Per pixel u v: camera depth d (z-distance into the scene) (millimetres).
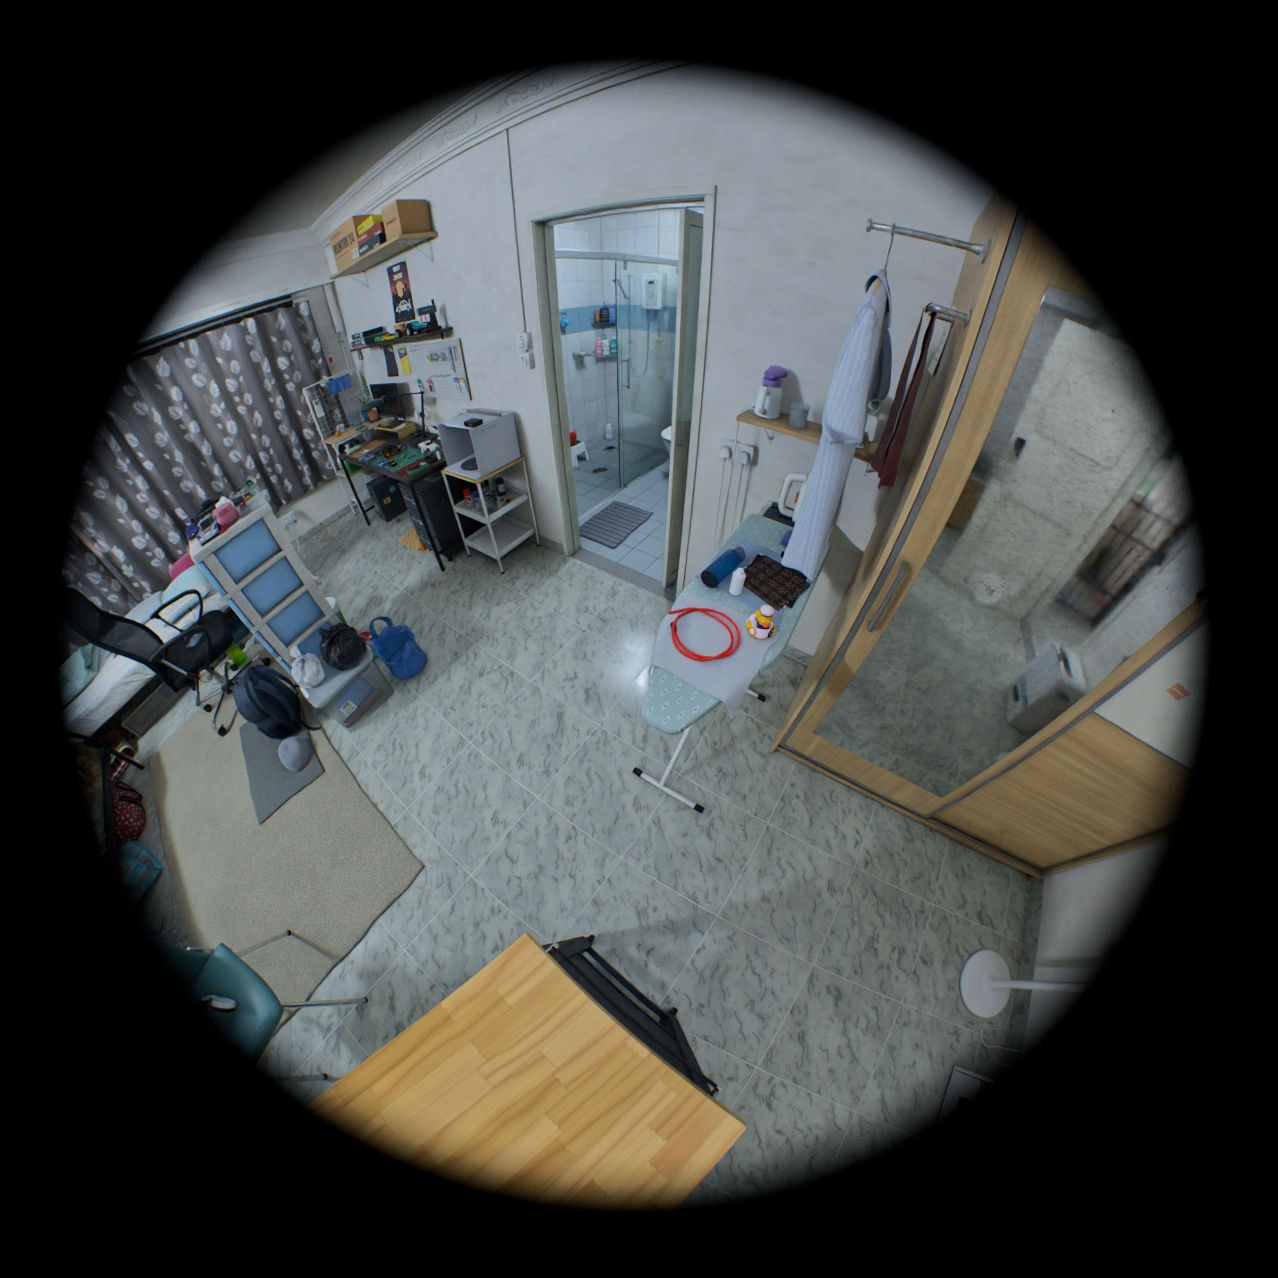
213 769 1482
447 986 1031
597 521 2949
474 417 1992
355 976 990
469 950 1137
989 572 697
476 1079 360
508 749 1731
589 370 3423
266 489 2410
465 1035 409
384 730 1765
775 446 1396
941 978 954
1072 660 639
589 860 1410
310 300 1947
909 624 925
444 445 2082
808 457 1345
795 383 1180
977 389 500
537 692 1943
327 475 2882
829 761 1507
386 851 1361
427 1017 420
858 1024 904
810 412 1223
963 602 784
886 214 629
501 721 1829
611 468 3603
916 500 724
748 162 695
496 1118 321
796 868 1358
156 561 1779
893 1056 794
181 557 1884
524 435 2134
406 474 2099
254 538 1193
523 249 1274
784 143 608
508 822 1503
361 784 1561
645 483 3386
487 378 1968
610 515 3008
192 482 1828
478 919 1224
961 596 779
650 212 2194
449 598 2408
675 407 1584
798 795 1571
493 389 2005
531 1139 303
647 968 1128
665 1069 388
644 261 2058
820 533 800
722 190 798
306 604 1542
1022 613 686
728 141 666
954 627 838
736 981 1079
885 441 787
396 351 2210
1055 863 1005
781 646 1002
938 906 1158
